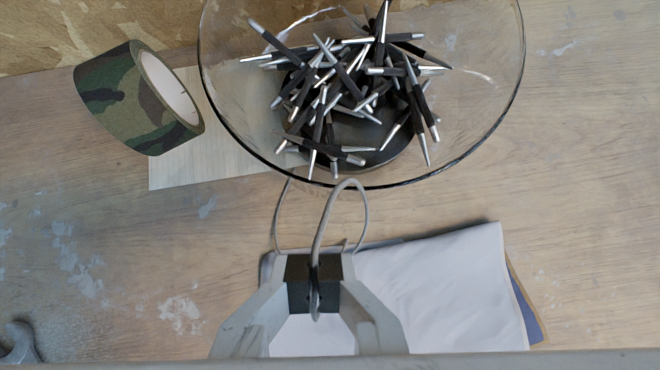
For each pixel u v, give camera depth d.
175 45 0.349
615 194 0.284
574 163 0.293
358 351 0.066
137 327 0.279
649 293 0.263
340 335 0.261
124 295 0.287
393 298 0.268
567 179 0.289
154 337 0.277
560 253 0.275
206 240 0.295
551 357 0.057
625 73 0.311
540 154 0.296
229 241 0.293
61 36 0.308
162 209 0.304
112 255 0.296
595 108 0.304
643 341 0.255
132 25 0.308
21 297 0.291
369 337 0.069
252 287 0.282
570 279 0.269
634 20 0.324
